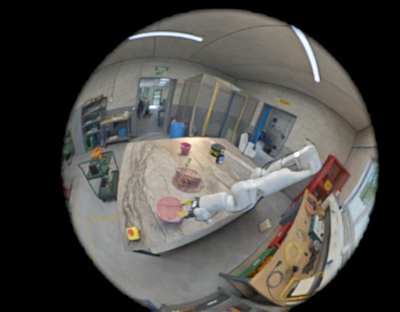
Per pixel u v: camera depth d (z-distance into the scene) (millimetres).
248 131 3486
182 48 1023
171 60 1593
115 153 1745
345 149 943
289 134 2317
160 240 395
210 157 1252
